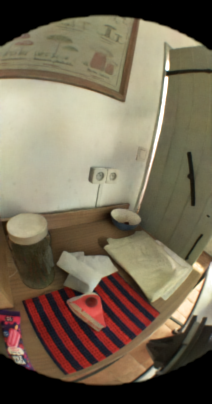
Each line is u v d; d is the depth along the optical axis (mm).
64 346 150
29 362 74
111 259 433
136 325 221
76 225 578
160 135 653
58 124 394
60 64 273
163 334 667
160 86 519
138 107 522
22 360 69
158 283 339
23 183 416
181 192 586
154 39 318
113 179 597
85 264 379
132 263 409
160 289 313
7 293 197
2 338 107
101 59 321
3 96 244
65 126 410
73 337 177
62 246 446
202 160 471
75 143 459
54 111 364
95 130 476
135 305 277
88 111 425
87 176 550
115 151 569
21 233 212
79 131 446
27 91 280
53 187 488
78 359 124
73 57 275
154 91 518
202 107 403
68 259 372
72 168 498
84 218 589
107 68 354
